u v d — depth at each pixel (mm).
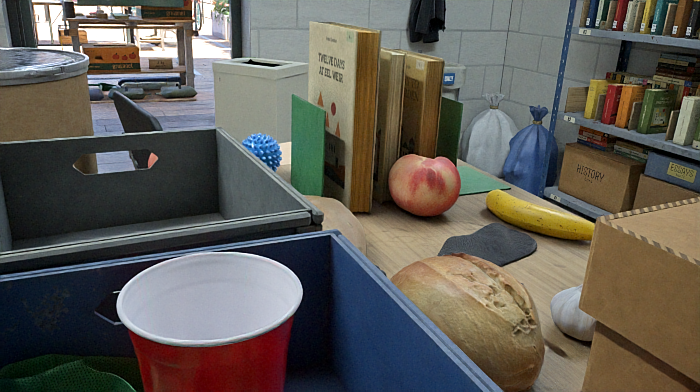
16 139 1524
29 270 374
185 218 703
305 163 797
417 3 3380
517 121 3865
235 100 2672
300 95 2755
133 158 1770
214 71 2673
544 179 3064
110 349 373
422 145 814
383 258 649
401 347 328
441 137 857
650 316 289
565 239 721
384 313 344
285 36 3222
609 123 2697
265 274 349
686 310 271
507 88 3919
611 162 2749
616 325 308
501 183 911
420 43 3600
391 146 790
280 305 342
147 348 279
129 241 391
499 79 3953
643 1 2535
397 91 765
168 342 266
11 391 331
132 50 5794
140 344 282
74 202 643
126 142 647
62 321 354
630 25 2549
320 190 756
